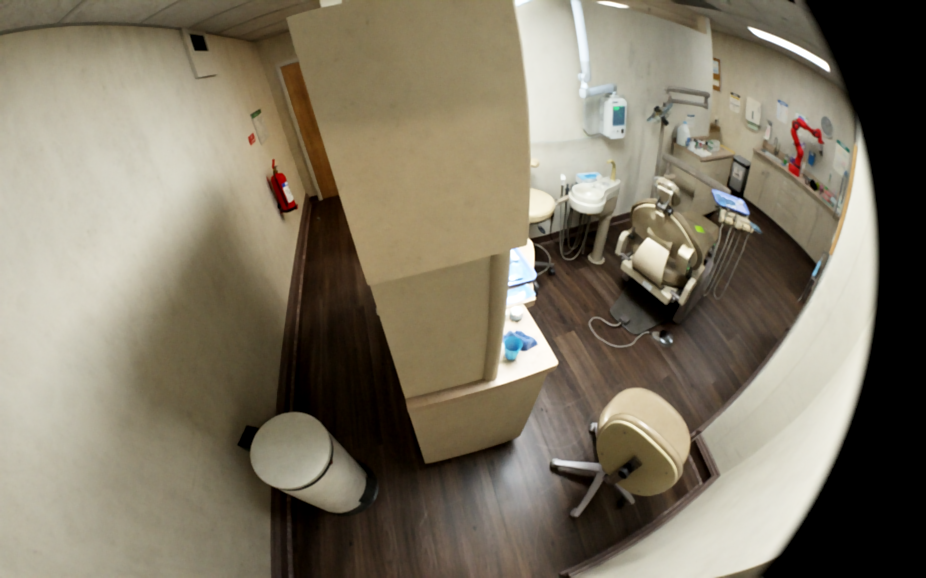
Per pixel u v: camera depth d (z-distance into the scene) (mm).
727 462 573
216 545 771
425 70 392
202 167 1621
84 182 739
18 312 431
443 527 1172
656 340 1569
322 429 1125
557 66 1779
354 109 419
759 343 1039
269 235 2561
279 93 3613
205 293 1413
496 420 1158
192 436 978
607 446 721
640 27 1485
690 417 1063
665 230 1281
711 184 1449
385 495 1388
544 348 991
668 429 726
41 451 355
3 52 294
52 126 579
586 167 2287
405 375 898
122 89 933
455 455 1376
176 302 1165
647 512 794
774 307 1107
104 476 513
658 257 1405
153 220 1115
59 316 571
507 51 376
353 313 2591
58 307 575
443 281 694
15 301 427
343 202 503
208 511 847
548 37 1648
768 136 1473
